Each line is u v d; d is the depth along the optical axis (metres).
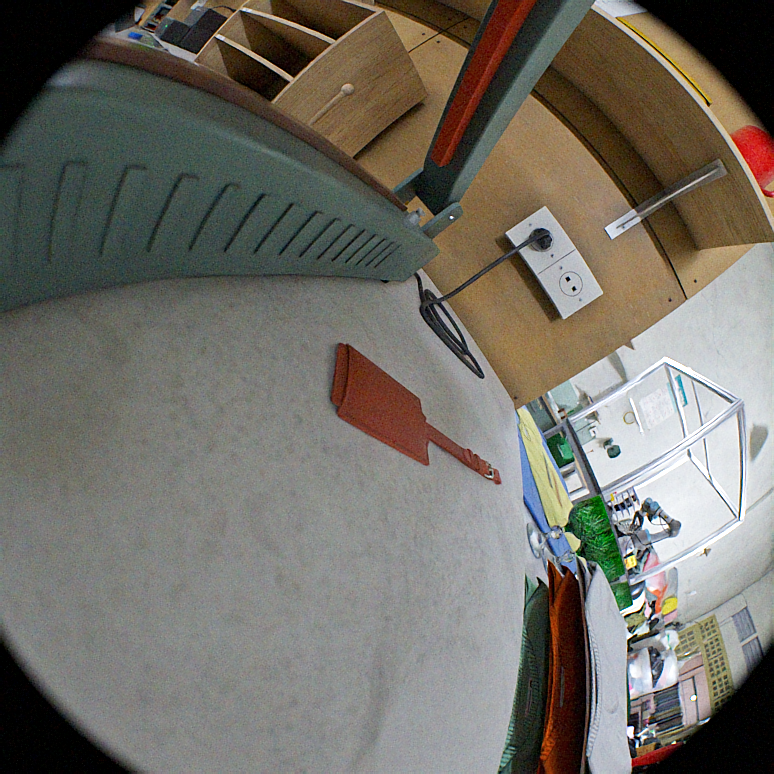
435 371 0.241
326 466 0.098
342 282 0.189
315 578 0.070
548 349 0.468
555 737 0.099
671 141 0.174
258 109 0.058
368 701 0.053
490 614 0.121
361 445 0.119
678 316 1.936
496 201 0.413
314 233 0.105
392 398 0.149
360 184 0.118
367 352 0.165
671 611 2.773
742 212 0.129
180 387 0.068
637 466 2.572
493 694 0.084
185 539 0.050
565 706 0.138
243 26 0.205
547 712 0.121
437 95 0.361
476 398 0.303
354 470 0.108
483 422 0.278
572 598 0.252
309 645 0.056
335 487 0.096
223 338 0.089
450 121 0.126
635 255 0.348
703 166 0.150
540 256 0.392
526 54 0.062
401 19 0.281
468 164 0.158
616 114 0.235
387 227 0.141
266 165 0.056
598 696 0.125
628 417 2.484
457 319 0.479
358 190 0.101
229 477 0.068
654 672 1.325
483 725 0.067
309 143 0.087
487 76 0.085
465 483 0.177
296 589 0.064
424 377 0.214
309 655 0.054
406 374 0.191
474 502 0.173
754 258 1.173
